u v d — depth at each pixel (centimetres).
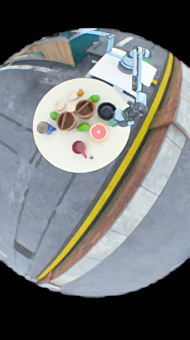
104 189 186.6
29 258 218.5
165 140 114.7
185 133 107.8
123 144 80.6
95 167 82.5
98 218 193.9
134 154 179.7
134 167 172.0
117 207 152.2
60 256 206.1
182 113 95.2
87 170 82.8
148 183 120.1
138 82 43.3
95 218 193.6
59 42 82.2
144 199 122.3
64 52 111.2
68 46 93.1
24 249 213.1
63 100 77.0
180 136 113.6
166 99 159.4
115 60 73.1
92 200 192.2
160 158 116.9
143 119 173.9
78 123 79.1
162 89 164.3
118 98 76.7
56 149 81.2
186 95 106.2
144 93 44.0
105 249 131.2
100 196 187.7
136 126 177.5
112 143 80.6
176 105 107.4
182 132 111.6
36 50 103.8
